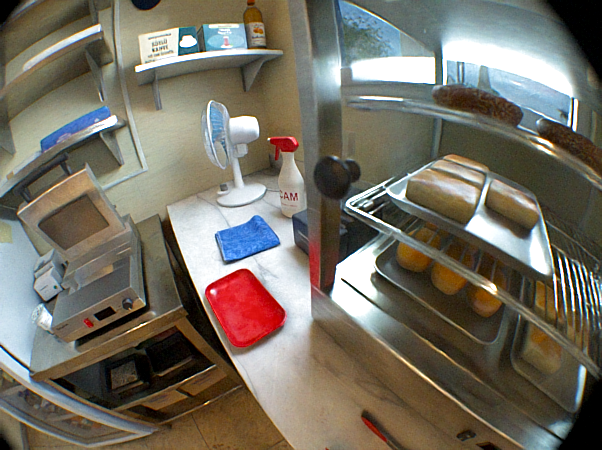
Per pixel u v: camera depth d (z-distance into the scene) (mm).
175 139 776
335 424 202
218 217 713
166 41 415
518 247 125
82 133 363
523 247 123
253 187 826
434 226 312
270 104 896
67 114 423
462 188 177
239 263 507
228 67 732
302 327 349
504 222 161
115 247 512
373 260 288
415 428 164
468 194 165
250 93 868
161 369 570
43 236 329
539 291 140
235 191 799
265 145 1053
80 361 289
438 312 197
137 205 791
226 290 433
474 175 208
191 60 492
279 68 723
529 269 90
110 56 387
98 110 397
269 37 659
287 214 654
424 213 179
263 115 964
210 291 425
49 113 359
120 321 386
